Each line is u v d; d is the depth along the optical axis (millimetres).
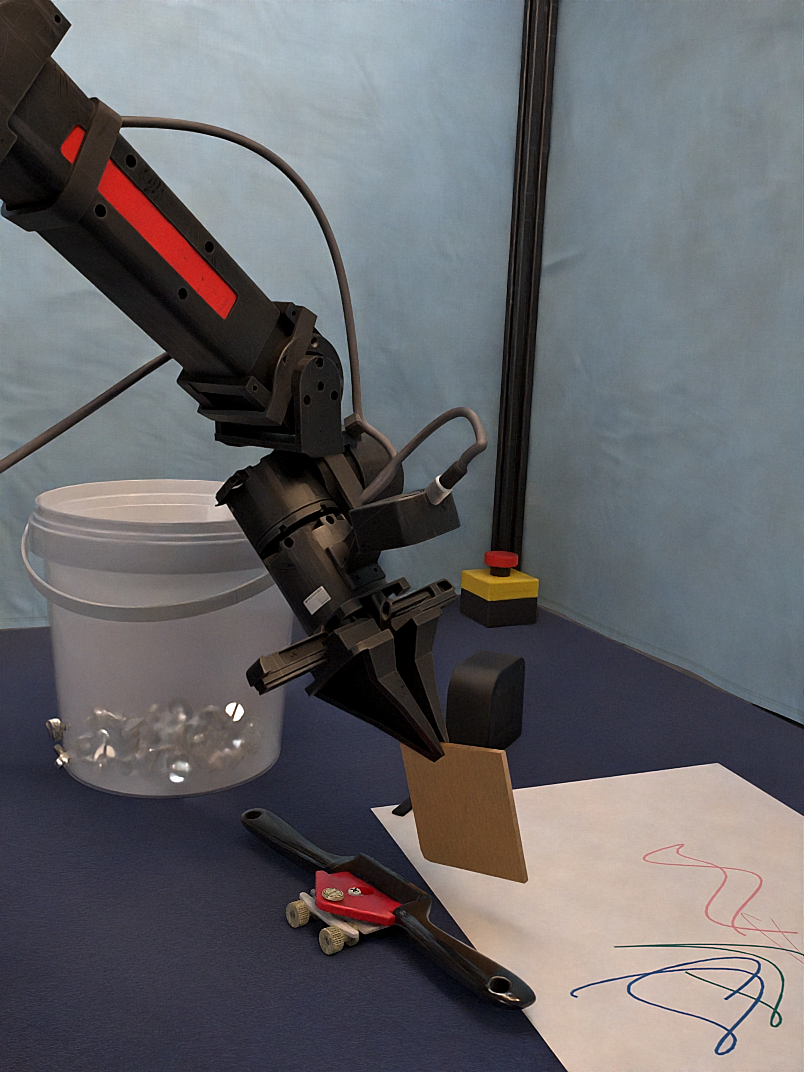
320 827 691
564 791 763
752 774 810
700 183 1015
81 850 646
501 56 1222
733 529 991
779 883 645
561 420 1248
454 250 1247
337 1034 488
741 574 981
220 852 652
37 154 445
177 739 771
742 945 576
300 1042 481
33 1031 480
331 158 1156
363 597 587
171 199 505
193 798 725
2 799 710
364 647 566
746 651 979
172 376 1127
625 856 670
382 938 567
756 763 832
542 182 1238
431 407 1276
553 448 1264
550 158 1238
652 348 1087
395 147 1185
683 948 570
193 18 1068
